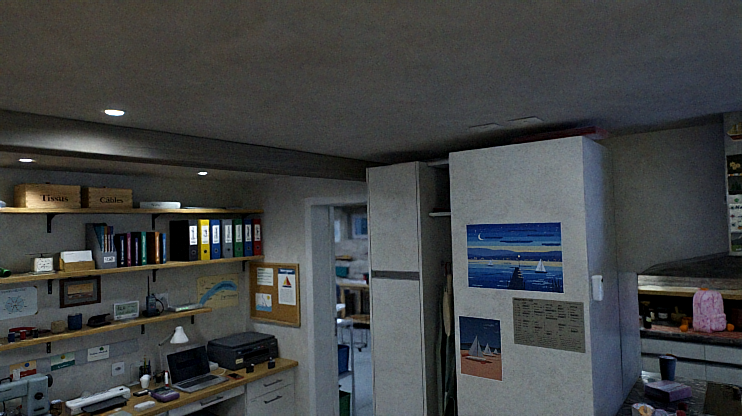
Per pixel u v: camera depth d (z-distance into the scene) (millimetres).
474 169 2260
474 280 2256
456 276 2316
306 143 2369
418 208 2649
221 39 1032
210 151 2148
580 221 1965
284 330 3963
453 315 2375
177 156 2019
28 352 2972
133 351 3477
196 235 3609
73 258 3034
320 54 1140
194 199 3927
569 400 1988
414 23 979
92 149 1753
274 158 2445
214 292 4039
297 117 1795
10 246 2921
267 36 1023
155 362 3610
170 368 3324
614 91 1557
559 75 1365
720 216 2159
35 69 1185
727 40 1128
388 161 3153
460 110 1760
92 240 3177
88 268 3073
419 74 1317
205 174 3593
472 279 2262
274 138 2209
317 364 3749
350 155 2827
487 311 2216
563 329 2004
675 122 2112
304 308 3818
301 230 3844
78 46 1047
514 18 969
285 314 3936
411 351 2672
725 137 1927
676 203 2263
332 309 3894
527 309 2099
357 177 2981
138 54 1105
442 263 2807
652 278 1890
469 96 1566
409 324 2681
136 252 3297
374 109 1706
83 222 3253
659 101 1713
